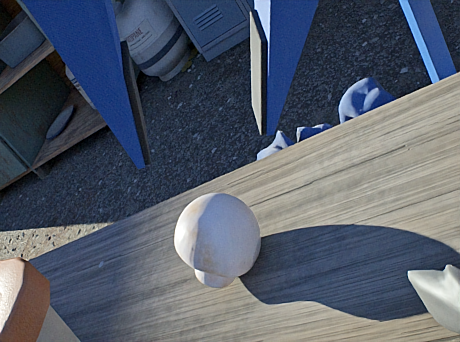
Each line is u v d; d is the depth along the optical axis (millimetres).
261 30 140
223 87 2131
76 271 312
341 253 189
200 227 196
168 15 2410
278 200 230
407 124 205
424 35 837
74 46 123
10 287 178
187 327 219
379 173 200
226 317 208
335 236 196
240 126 1863
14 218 2854
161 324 232
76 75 129
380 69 1534
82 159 2697
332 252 192
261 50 140
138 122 147
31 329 170
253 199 242
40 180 2940
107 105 139
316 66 1771
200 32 2289
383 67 1531
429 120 199
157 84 2629
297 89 1764
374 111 223
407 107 211
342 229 195
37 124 2951
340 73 1655
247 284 211
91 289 289
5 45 2528
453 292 129
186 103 2271
